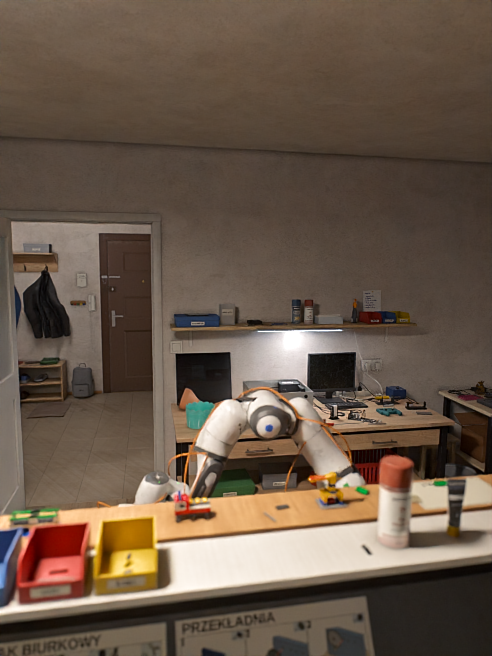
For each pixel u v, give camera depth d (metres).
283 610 1.072
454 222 3.919
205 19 1.642
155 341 3.560
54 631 0.986
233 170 3.531
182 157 3.452
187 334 3.610
